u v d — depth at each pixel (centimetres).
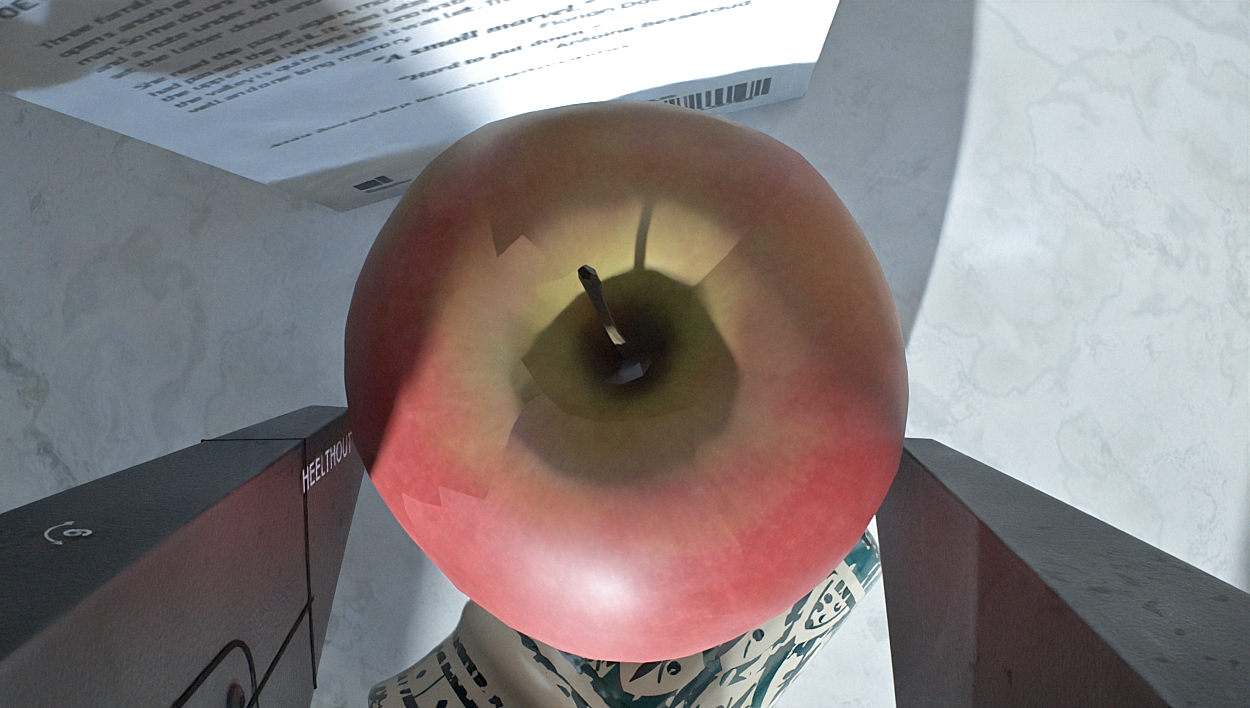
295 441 10.0
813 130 26.2
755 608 9.9
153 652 6.6
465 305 9.0
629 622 9.4
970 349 26.2
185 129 16.6
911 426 26.4
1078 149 25.7
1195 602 6.5
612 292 9.4
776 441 9.0
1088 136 25.7
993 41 25.7
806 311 9.1
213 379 27.6
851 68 26.1
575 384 9.4
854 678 26.8
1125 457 26.0
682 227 9.2
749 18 18.6
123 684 6.1
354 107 18.4
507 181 9.2
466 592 10.7
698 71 21.7
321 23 13.9
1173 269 25.7
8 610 5.2
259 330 27.5
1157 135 25.5
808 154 26.2
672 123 9.8
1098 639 6.0
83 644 5.6
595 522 9.0
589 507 8.9
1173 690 5.2
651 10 17.0
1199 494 25.9
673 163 9.4
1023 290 26.0
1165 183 25.6
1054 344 26.0
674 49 19.7
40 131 27.7
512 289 9.0
